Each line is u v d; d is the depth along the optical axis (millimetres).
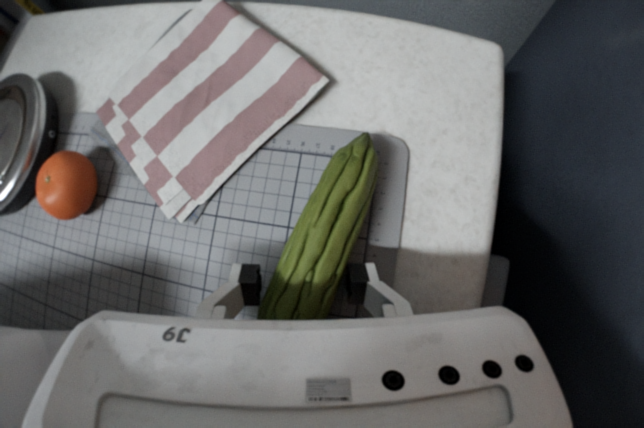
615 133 169
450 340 110
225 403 86
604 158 179
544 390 87
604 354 141
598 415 128
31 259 203
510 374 95
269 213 197
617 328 138
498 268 208
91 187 192
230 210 199
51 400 70
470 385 93
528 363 97
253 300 155
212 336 109
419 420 85
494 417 83
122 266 197
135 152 203
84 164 188
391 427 83
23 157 188
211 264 193
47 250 203
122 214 204
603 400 129
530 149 297
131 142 205
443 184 196
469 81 208
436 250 189
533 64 305
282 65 205
